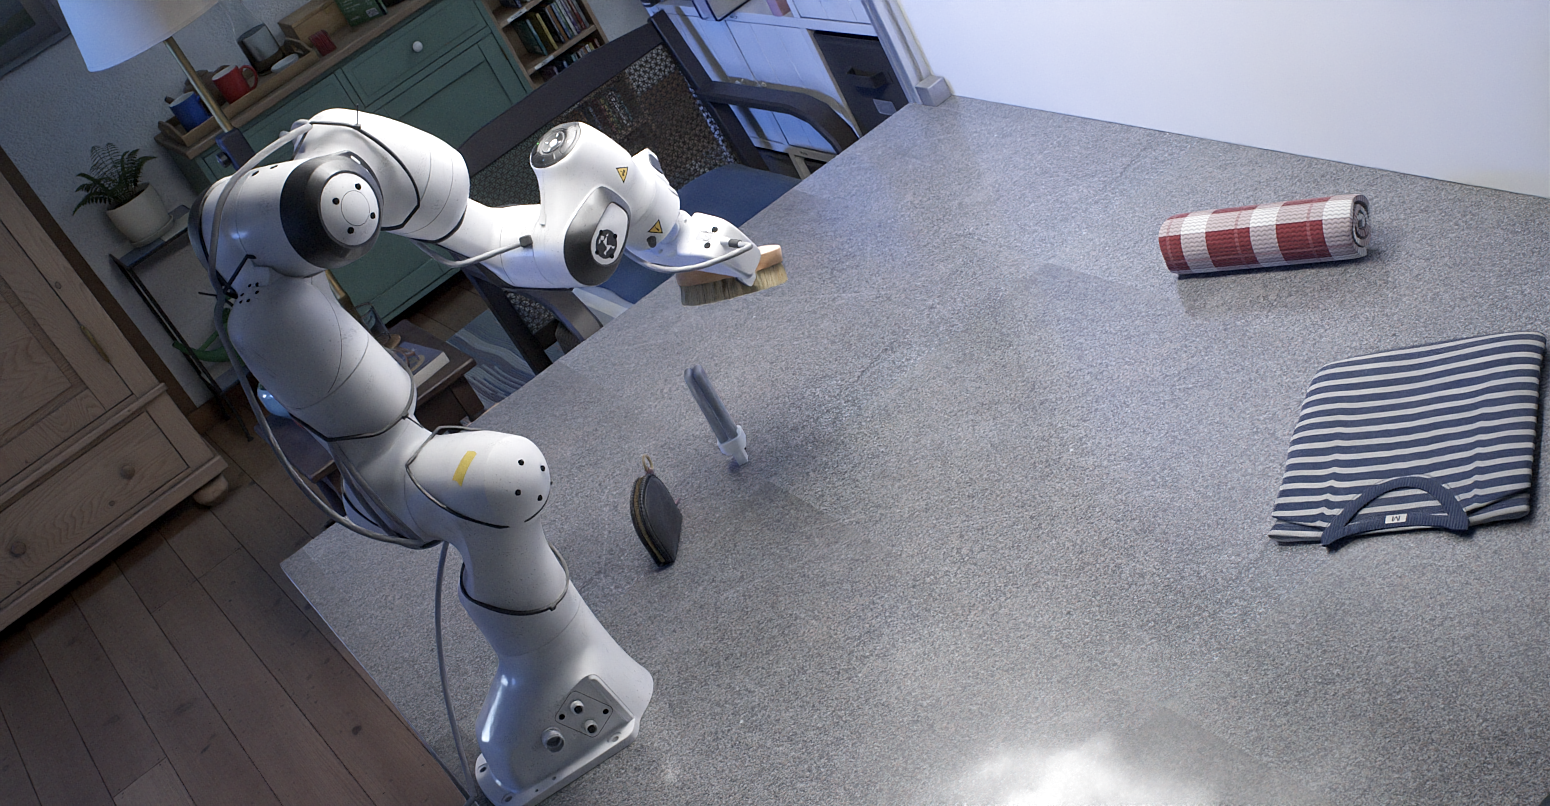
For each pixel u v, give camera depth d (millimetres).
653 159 2249
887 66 3684
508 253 2135
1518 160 2091
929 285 2589
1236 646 1741
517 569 1963
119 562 5231
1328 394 1956
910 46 3075
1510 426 1791
